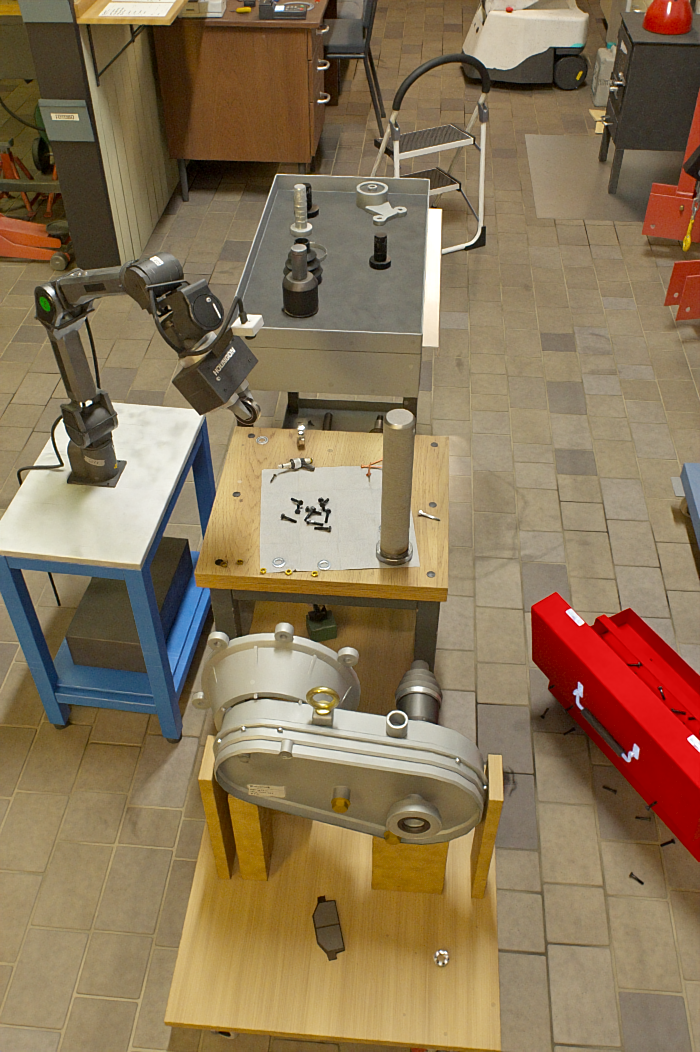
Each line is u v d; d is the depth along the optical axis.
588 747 2.106
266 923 1.685
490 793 1.493
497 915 1.826
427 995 1.594
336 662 1.534
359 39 4.297
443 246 3.831
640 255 3.778
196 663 2.279
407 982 1.610
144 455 1.941
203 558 1.664
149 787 2.032
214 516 1.743
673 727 1.719
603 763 2.074
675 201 3.541
